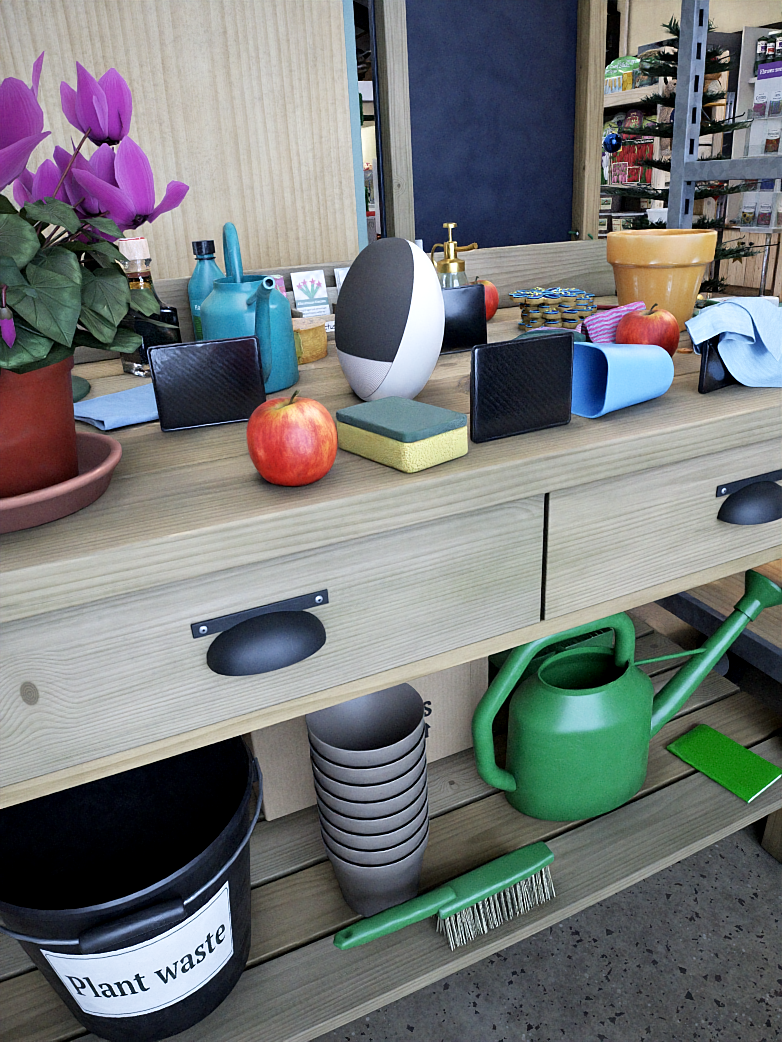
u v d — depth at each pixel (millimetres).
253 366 677
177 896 636
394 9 1303
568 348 608
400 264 655
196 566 482
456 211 1541
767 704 1482
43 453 498
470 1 1394
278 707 584
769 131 3775
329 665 586
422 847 837
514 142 1538
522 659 913
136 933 614
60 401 501
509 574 631
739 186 1781
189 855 921
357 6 10096
